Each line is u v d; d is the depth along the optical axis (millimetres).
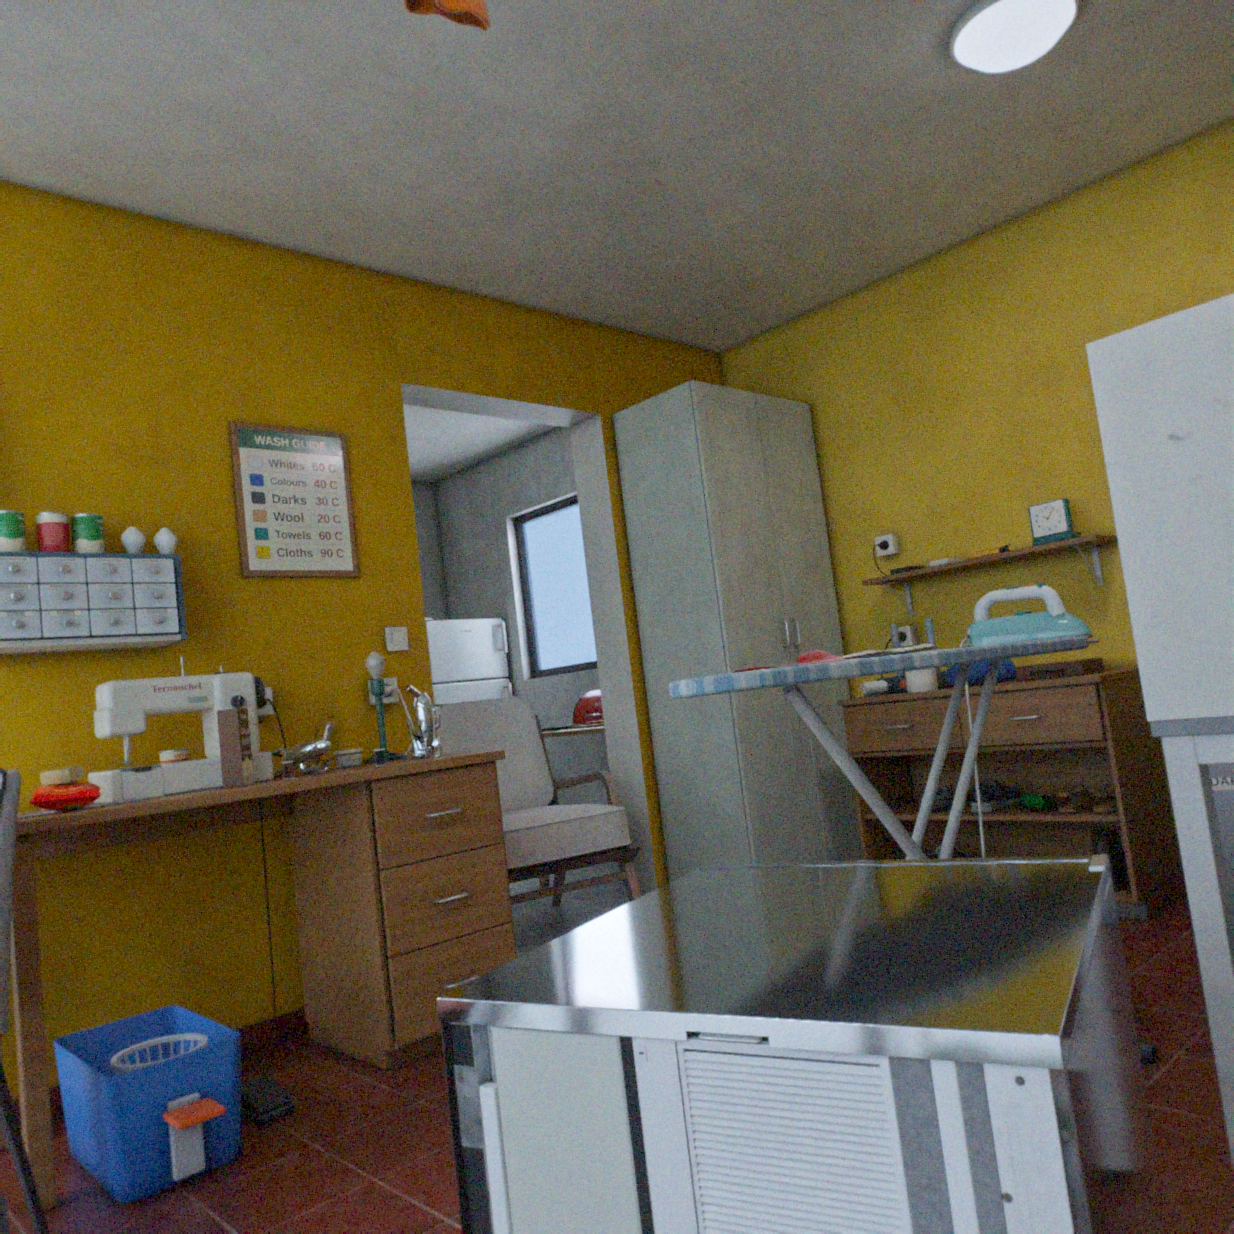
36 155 2531
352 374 3262
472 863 2659
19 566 2356
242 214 2929
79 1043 2224
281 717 2928
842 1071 746
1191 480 1474
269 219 2975
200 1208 1833
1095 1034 832
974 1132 696
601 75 2481
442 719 4022
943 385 3801
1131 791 3034
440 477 6355
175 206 2844
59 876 2476
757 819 3613
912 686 3496
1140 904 2989
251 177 2744
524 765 4091
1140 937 2808
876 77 2626
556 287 3697
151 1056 2316
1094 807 3103
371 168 2770
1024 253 3554
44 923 2439
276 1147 2067
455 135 2661
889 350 3970
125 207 2818
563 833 3400
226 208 2886
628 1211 835
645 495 3929
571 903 4263
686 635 3786
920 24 2430
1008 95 2785
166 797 2247
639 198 3113
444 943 2566
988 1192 690
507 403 3749
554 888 3508
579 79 2486
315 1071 2509
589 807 3545
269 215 2953
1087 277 3395
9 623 2325
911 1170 717
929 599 3872
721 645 3656
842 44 2472
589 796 5424
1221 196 3089
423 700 2886
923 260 3848
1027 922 956
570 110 2611
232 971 2727
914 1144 716
